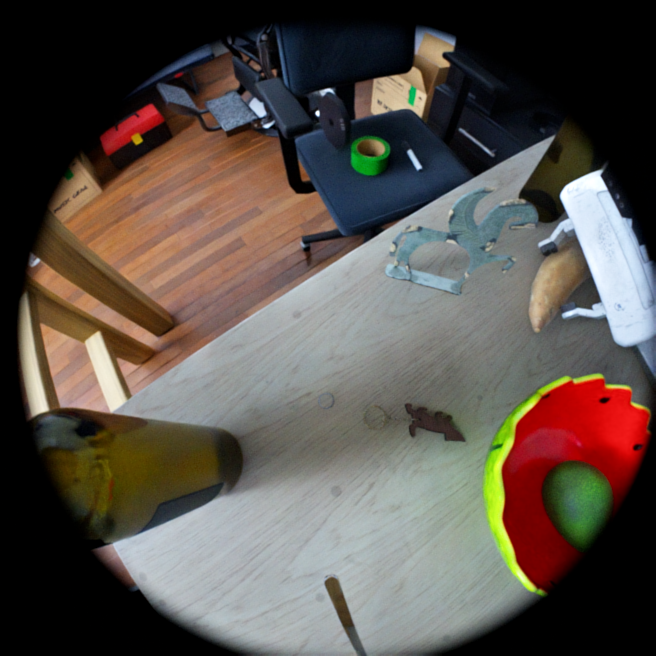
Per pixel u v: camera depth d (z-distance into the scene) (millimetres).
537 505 271
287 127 545
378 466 294
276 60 1103
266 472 292
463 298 357
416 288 361
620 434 256
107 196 1394
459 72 798
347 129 726
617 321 257
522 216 229
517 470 283
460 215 251
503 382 322
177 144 1513
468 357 332
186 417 310
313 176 806
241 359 331
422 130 872
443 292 359
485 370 327
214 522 275
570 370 326
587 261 316
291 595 254
